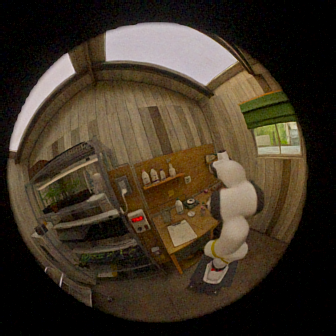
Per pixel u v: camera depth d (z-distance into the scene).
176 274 0.672
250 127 0.564
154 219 1.023
